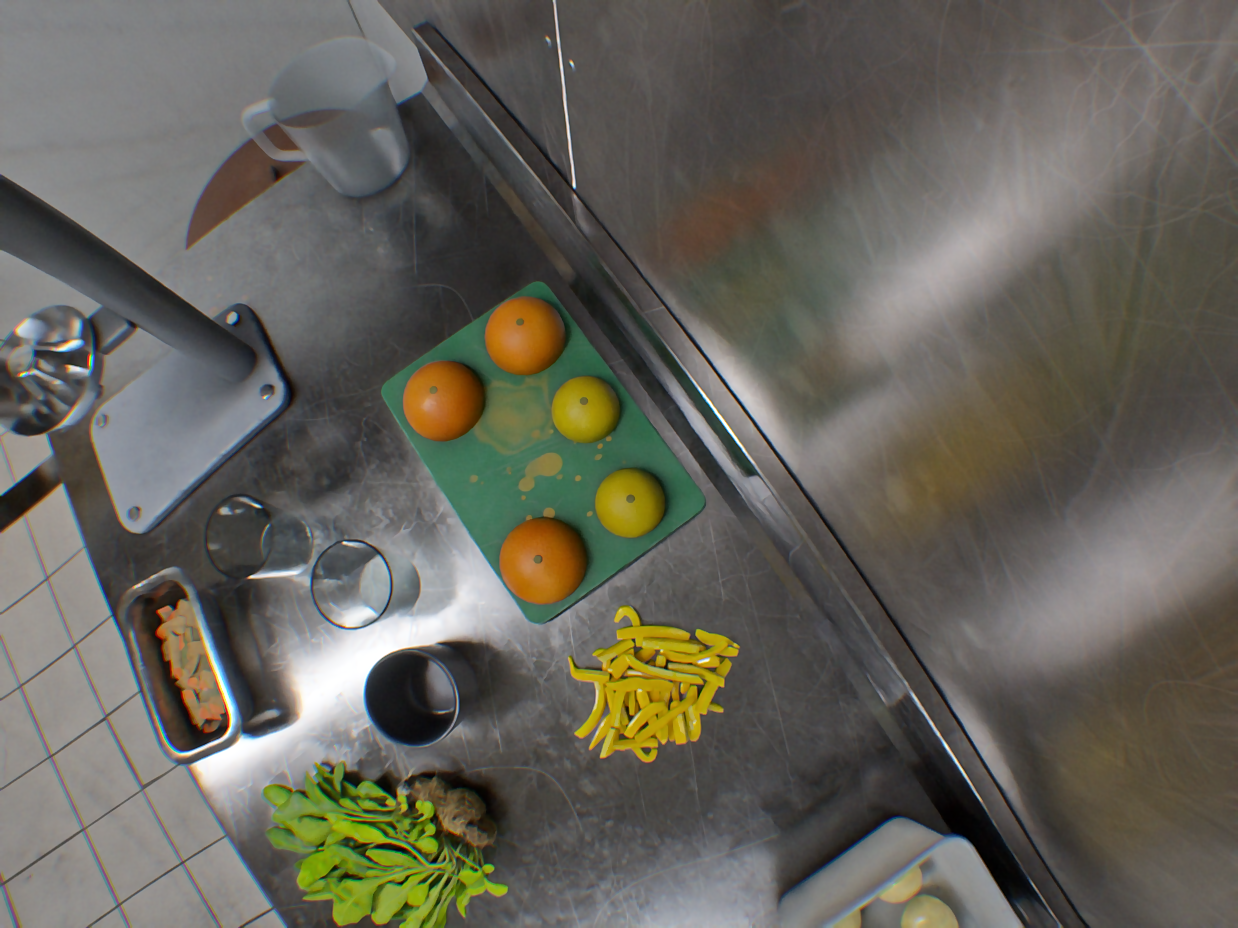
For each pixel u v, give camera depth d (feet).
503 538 1.889
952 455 0.925
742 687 1.862
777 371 1.347
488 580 1.915
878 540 1.386
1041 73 0.417
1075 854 1.224
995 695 1.234
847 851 1.725
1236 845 0.715
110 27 2.434
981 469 0.872
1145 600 0.652
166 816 4.303
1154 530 0.587
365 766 1.799
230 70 3.012
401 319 2.067
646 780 1.808
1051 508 0.759
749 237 1.091
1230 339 0.400
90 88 2.582
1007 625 1.039
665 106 1.037
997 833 1.472
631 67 1.040
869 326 0.930
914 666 1.558
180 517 1.934
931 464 0.998
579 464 1.932
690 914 1.722
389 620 1.887
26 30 2.298
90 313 3.722
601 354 2.048
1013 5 0.398
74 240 1.100
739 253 1.164
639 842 1.770
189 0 2.538
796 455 1.546
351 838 1.749
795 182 0.863
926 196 0.651
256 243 2.126
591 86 1.235
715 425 1.733
